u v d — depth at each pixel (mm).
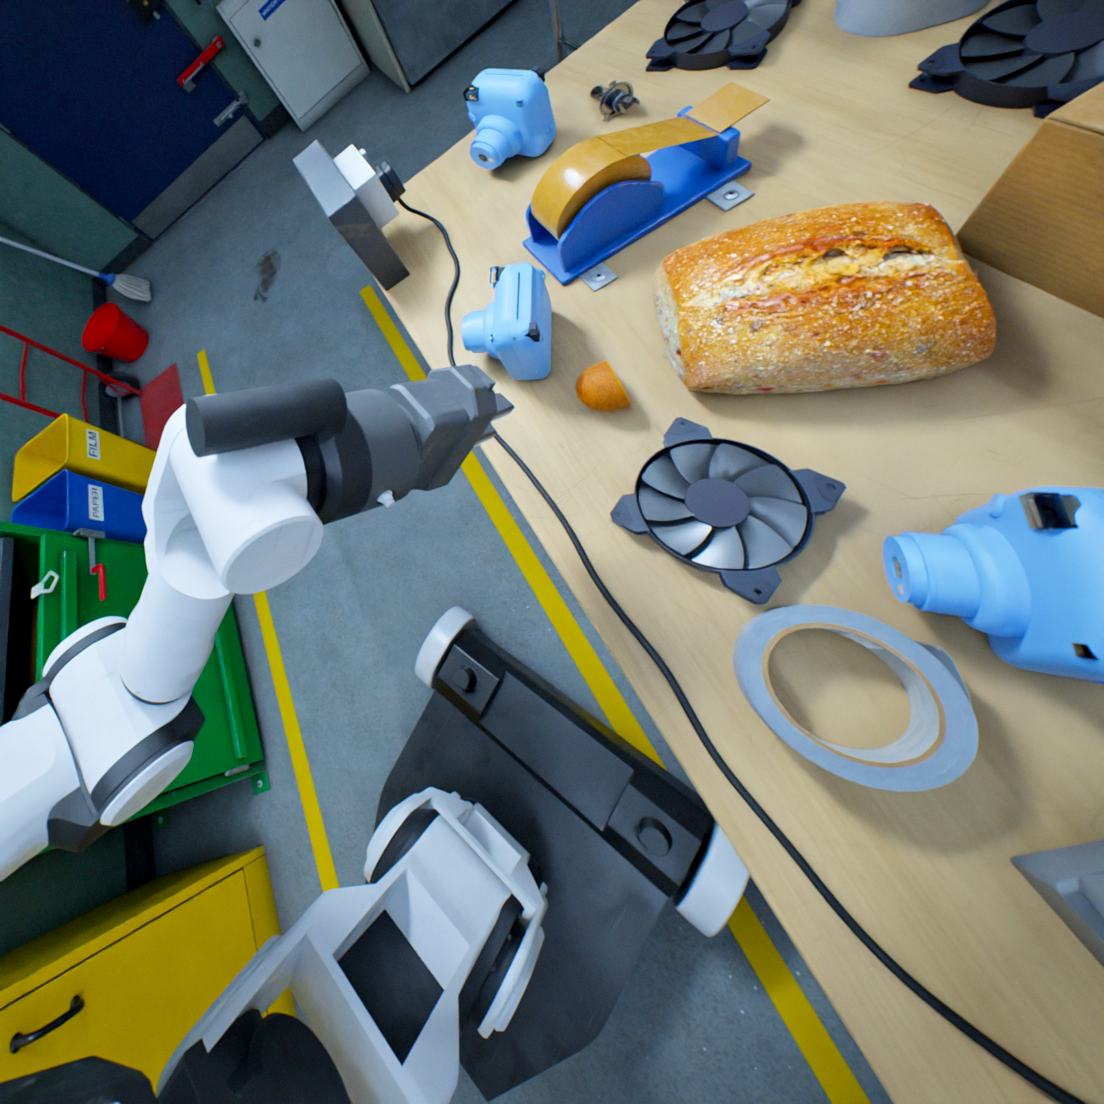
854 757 325
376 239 676
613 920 832
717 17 605
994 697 330
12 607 1556
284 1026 414
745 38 580
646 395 512
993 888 304
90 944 929
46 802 346
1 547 1174
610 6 1782
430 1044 426
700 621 424
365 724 1322
